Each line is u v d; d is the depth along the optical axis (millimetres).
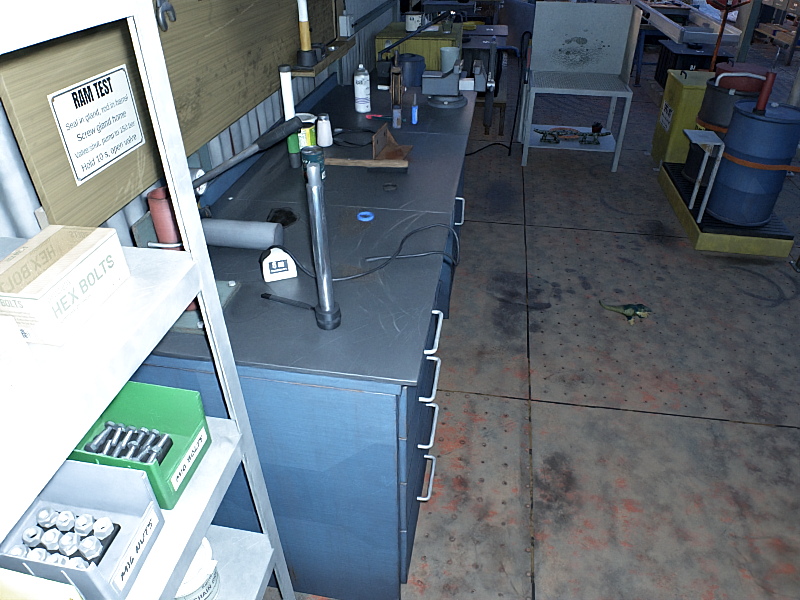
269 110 2081
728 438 1985
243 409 923
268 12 1767
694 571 1577
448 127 2109
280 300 1162
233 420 952
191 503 816
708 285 2811
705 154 3028
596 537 1678
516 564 1613
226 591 1059
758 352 2375
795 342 2426
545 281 2855
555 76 4103
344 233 1418
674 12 6370
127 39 1104
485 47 4401
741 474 1853
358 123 2160
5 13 393
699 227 3081
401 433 1112
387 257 1302
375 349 1043
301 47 1997
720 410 2099
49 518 759
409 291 1200
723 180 3023
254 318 1126
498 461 1924
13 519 447
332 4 2518
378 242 1378
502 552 1645
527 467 1901
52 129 936
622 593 1531
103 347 588
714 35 4953
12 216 983
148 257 744
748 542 1645
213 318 789
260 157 1862
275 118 2164
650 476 1858
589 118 5117
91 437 914
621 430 2029
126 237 1305
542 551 1645
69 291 596
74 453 758
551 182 3894
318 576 1471
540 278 2878
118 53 1082
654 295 2742
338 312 1083
